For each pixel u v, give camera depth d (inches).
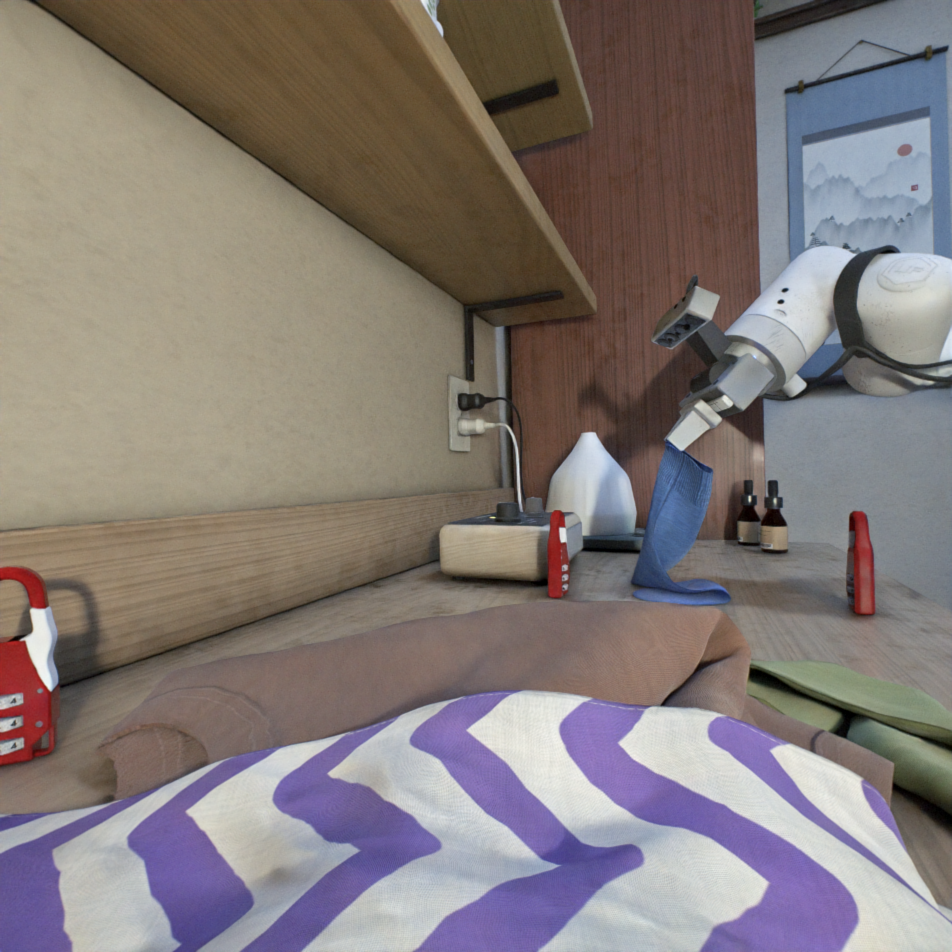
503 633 8.62
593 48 37.65
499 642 8.34
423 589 20.84
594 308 34.81
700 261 34.84
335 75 14.12
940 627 14.60
